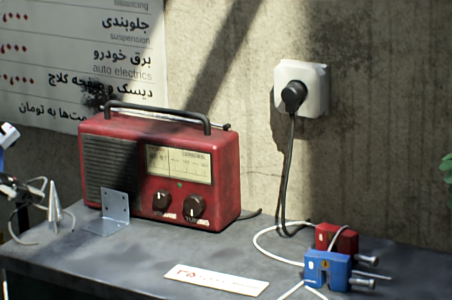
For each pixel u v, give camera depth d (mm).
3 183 1926
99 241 2028
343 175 2006
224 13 2023
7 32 2289
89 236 2048
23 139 2370
